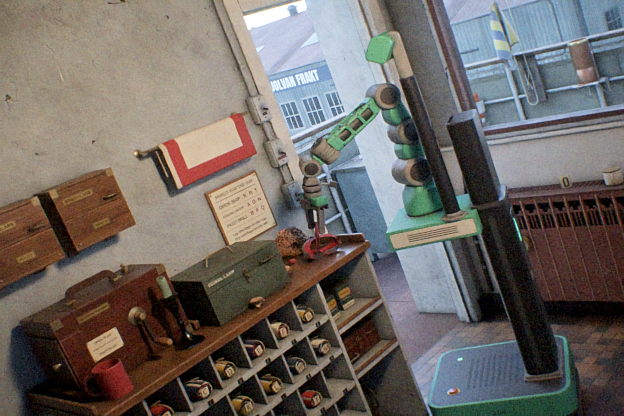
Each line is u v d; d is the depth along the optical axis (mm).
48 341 2155
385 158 3991
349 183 5277
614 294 3397
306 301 2710
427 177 2712
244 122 2867
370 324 2935
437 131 3787
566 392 2671
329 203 5373
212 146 2753
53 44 2436
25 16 2377
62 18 2465
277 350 2493
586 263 3417
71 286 2266
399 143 2724
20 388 2272
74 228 2300
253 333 2549
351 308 2871
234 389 2534
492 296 3993
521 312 2711
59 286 2385
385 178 4050
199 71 2838
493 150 3627
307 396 2617
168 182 2702
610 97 5547
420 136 2521
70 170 2442
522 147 3525
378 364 3057
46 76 2410
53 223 2321
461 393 2858
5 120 2306
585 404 2966
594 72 5340
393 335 2928
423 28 3584
